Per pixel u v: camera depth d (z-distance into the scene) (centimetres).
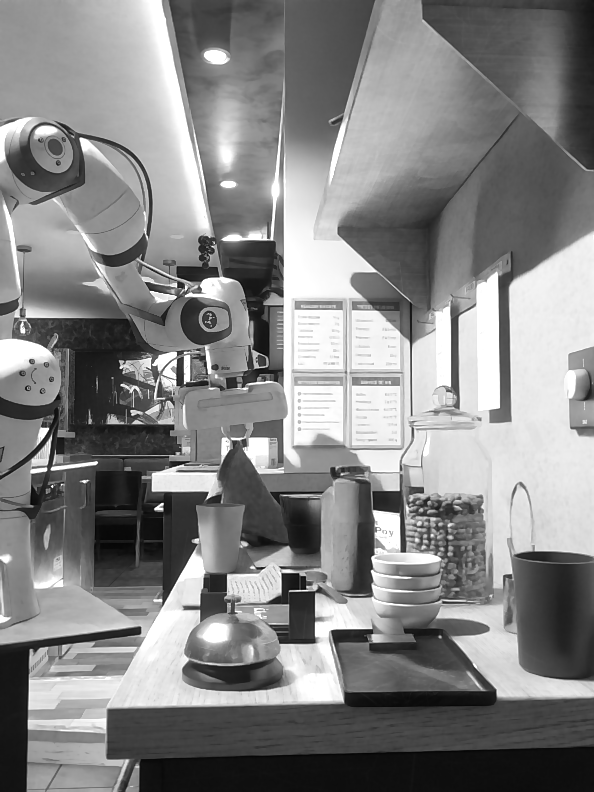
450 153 111.0
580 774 58.0
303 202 165.3
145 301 139.4
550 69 73.7
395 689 58.8
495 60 73.4
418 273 149.4
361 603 91.7
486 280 106.3
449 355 126.6
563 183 84.0
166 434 838.0
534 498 92.4
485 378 106.7
